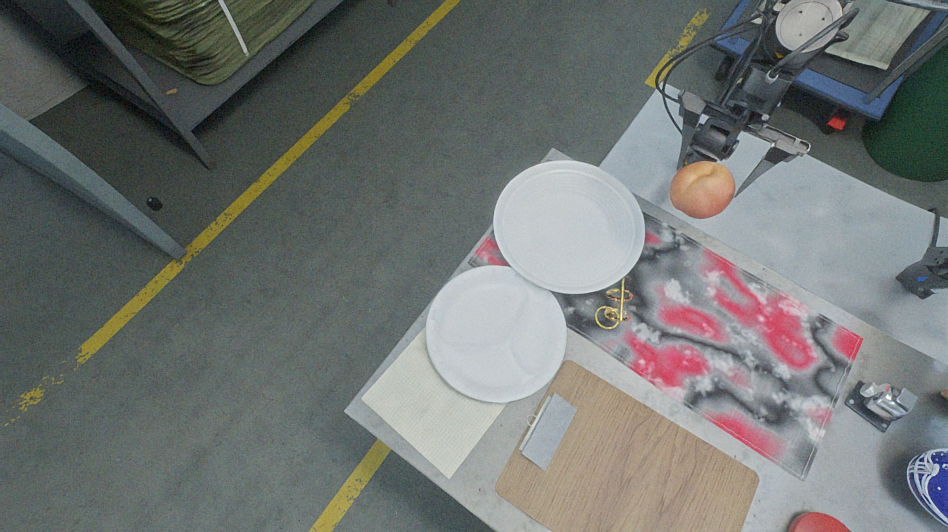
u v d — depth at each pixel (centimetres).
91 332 159.9
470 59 207.6
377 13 217.5
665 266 88.3
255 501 141.1
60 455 145.8
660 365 81.3
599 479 74.3
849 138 193.8
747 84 57.8
